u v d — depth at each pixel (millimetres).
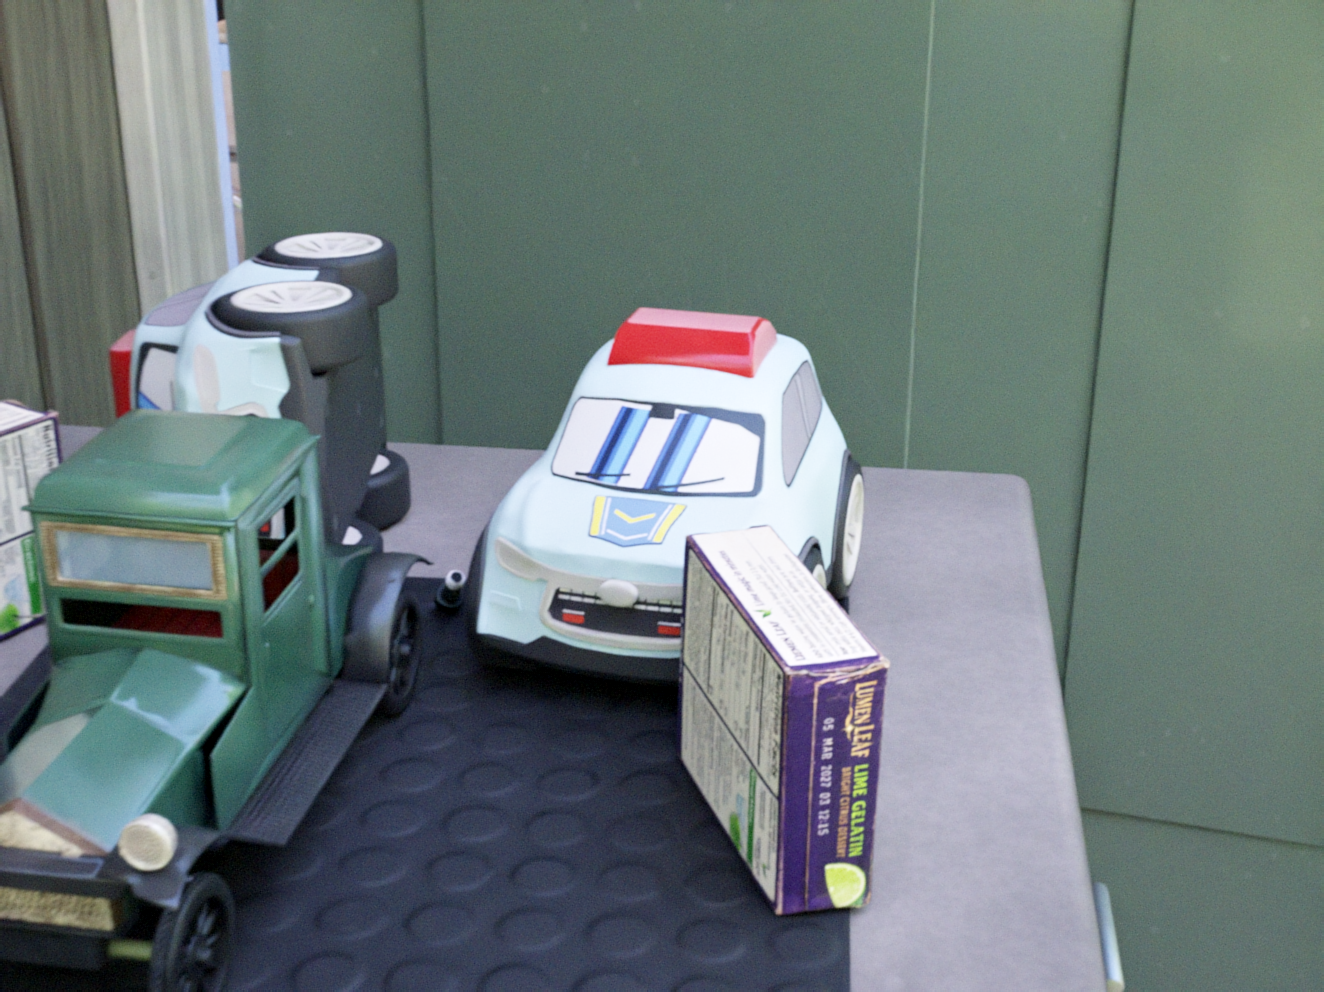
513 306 1082
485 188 1059
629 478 565
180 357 595
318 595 513
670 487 561
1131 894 1109
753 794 473
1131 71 929
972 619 635
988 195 978
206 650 465
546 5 1008
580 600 549
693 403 572
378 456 717
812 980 446
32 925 417
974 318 1005
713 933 463
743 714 475
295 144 1090
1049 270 983
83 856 407
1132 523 1017
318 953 454
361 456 669
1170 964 1119
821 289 1021
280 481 478
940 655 610
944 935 468
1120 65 933
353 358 599
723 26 983
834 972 449
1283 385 965
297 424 495
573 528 548
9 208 863
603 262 1054
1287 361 959
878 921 473
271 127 1090
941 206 988
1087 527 1026
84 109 938
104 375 979
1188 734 1054
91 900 413
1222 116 924
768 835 466
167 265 1007
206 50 1045
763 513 554
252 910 471
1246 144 925
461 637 613
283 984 443
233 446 475
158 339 629
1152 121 935
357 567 548
